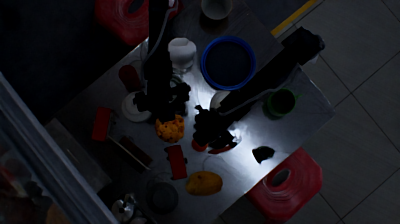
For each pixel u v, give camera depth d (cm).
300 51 182.2
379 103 297.4
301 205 247.0
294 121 219.8
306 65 298.3
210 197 216.4
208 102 219.8
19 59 295.1
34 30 296.8
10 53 295.3
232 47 221.6
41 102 293.3
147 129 218.3
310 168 248.5
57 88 294.2
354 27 300.9
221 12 222.8
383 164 294.5
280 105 219.9
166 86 184.5
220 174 217.3
